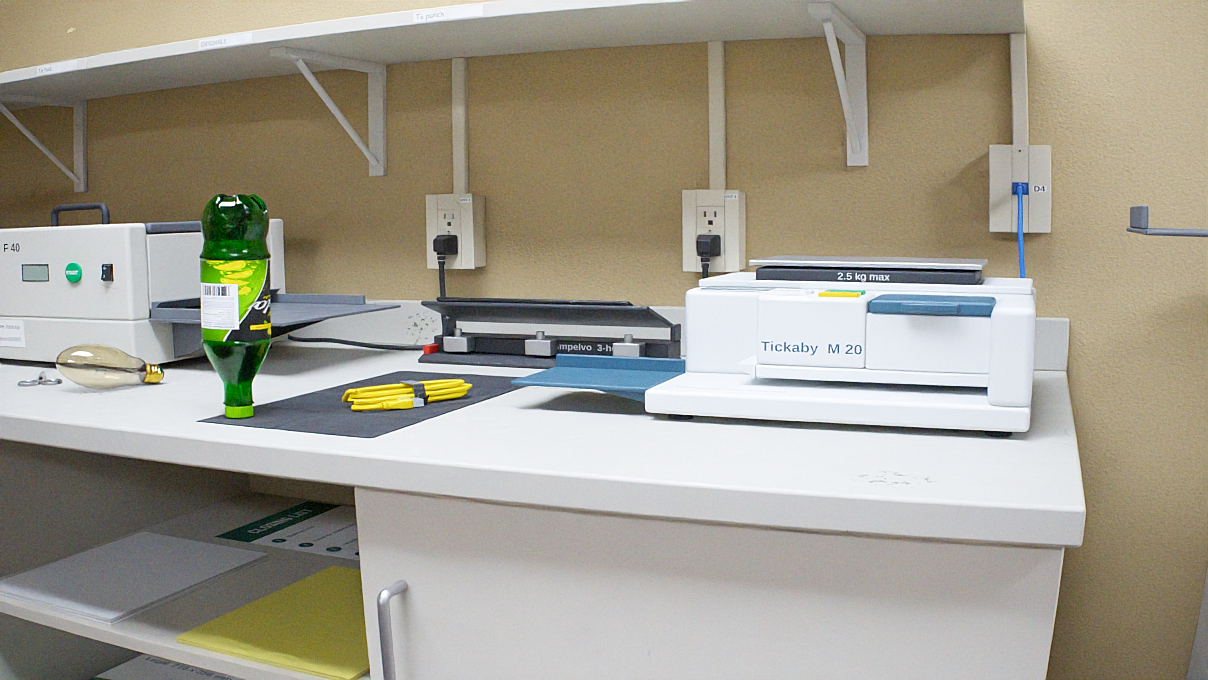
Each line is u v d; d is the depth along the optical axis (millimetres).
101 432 940
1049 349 1225
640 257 1415
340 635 1078
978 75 1229
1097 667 1268
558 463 803
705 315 1045
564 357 1104
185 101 1650
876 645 735
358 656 1024
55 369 1299
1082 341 1230
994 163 1201
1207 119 1138
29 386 1161
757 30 1246
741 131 1343
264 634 1073
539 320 1351
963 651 713
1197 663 1129
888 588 727
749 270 1366
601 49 1393
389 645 846
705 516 741
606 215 1424
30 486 1274
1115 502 1238
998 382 849
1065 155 1206
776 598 757
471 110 1472
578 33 1272
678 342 1306
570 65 1411
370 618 889
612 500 764
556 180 1442
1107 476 1238
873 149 1288
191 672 1360
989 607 703
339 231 1575
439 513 847
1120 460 1230
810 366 954
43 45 1758
